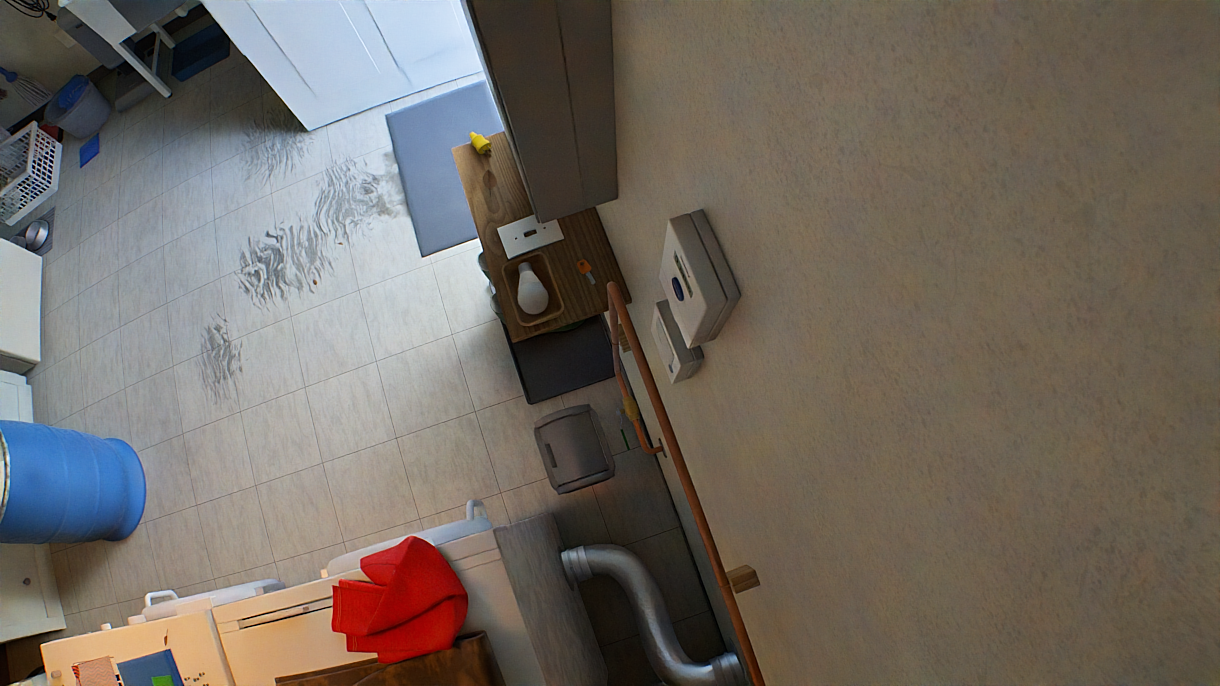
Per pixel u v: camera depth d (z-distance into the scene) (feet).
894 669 1.156
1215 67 0.239
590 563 5.694
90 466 5.848
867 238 0.776
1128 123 0.305
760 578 2.520
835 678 1.703
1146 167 0.304
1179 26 0.247
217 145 7.969
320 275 7.332
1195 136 0.260
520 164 2.258
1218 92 0.241
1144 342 0.359
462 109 7.735
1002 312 0.546
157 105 8.333
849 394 1.015
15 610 5.525
